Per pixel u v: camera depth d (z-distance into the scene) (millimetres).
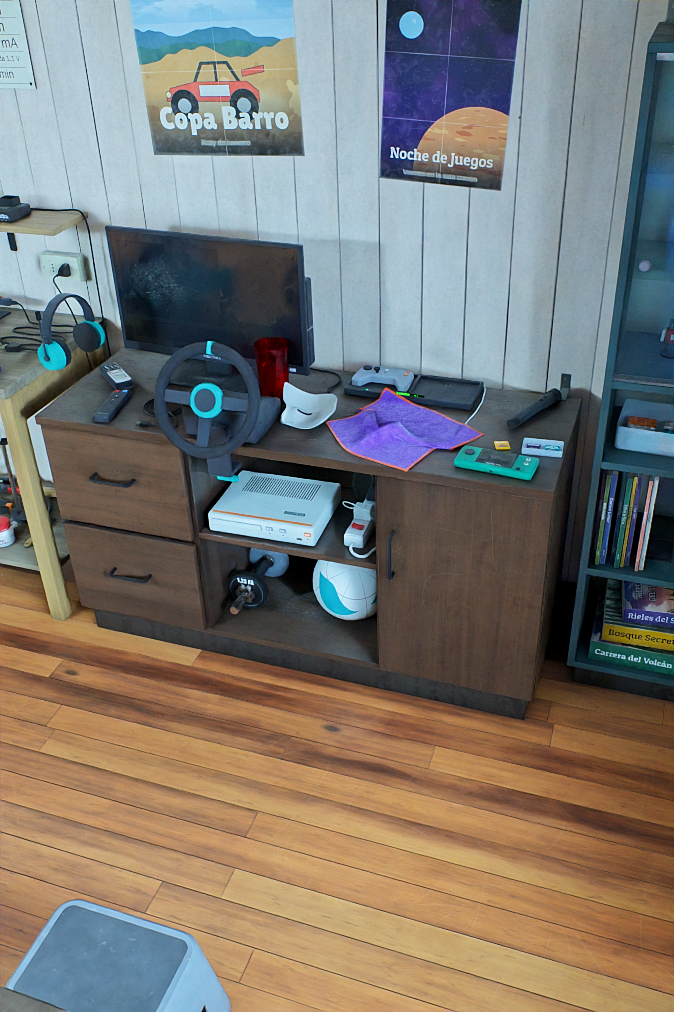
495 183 2224
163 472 2380
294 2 2163
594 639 2461
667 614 2388
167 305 2478
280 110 2303
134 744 2432
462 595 2268
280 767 2351
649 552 2367
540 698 2518
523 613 2235
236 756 2386
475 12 2049
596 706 2486
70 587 2998
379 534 2255
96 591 2701
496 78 2104
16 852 2168
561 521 2351
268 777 2326
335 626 2642
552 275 2294
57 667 2687
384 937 1961
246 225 2495
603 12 1971
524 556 2150
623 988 1853
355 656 2535
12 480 2961
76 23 2361
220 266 2352
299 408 2349
